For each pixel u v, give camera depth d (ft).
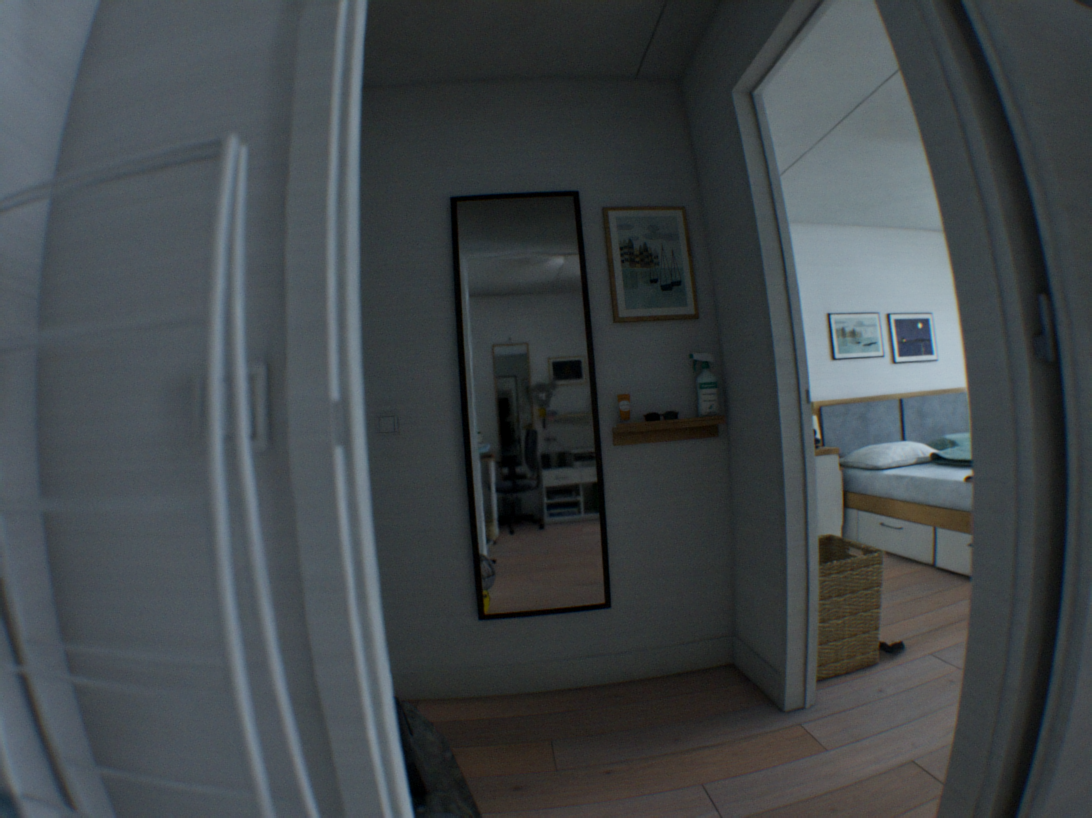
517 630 6.419
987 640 1.947
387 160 6.677
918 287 13.425
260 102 1.674
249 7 1.694
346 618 1.560
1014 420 1.853
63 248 1.593
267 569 1.584
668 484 6.648
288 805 1.527
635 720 5.434
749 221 5.616
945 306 13.462
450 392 6.549
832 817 3.273
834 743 4.297
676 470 6.665
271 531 1.593
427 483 6.465
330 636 1.552
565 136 6.847
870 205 11.857
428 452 6.488
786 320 5.342
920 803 3.079
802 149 9.113
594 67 6.707
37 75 1.395
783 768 4.105
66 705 1.426
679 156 6.934
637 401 6.686
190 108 1.656
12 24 1.181
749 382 6.011
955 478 8.457
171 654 1.537
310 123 1.647
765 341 5.547
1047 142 1.603
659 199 6.872
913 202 11.498
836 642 5.654
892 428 12.757
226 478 1.593
